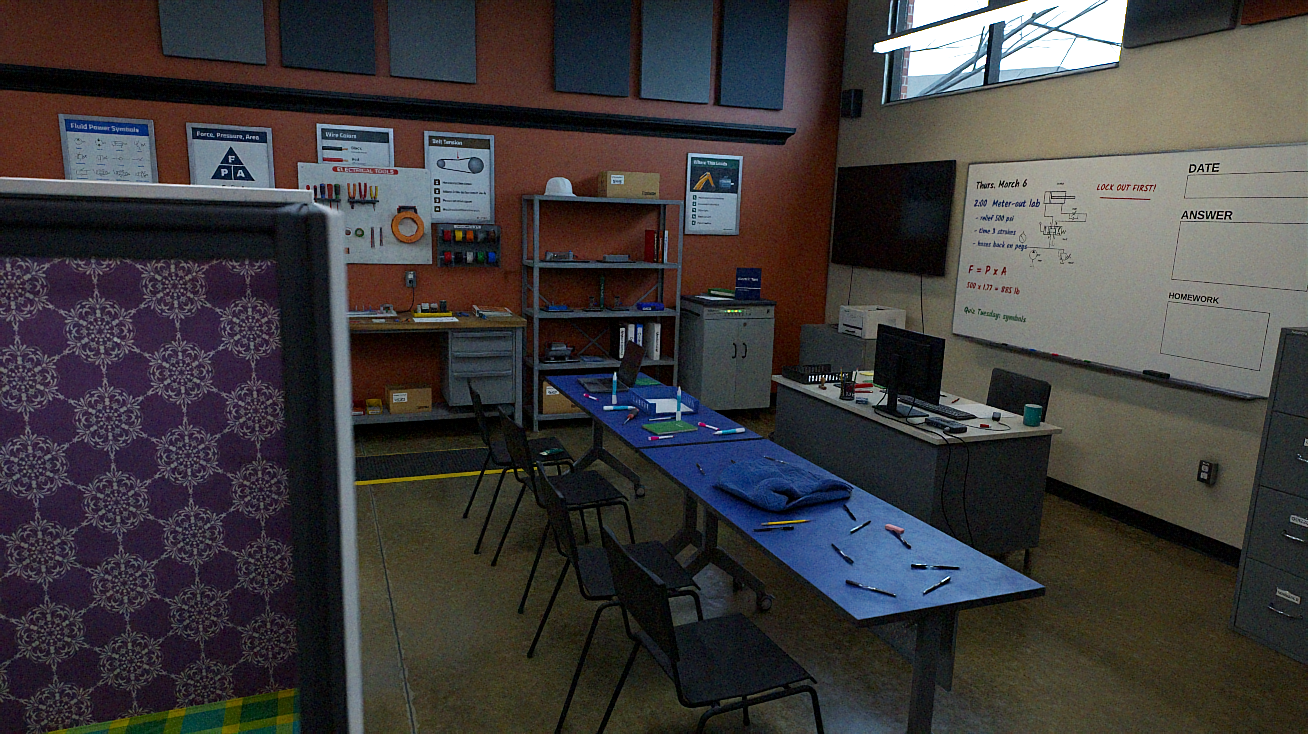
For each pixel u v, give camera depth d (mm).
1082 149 5067
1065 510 5077
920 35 5045
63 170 5385
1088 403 5099
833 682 3117
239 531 1335
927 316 6412
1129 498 4870
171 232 321
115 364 1227
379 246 6154
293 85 5767
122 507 1266
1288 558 3418
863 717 2906
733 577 3864
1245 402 4242
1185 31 4403
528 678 3076
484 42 6169
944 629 2422
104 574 1275
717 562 3523
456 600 3663
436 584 3811
